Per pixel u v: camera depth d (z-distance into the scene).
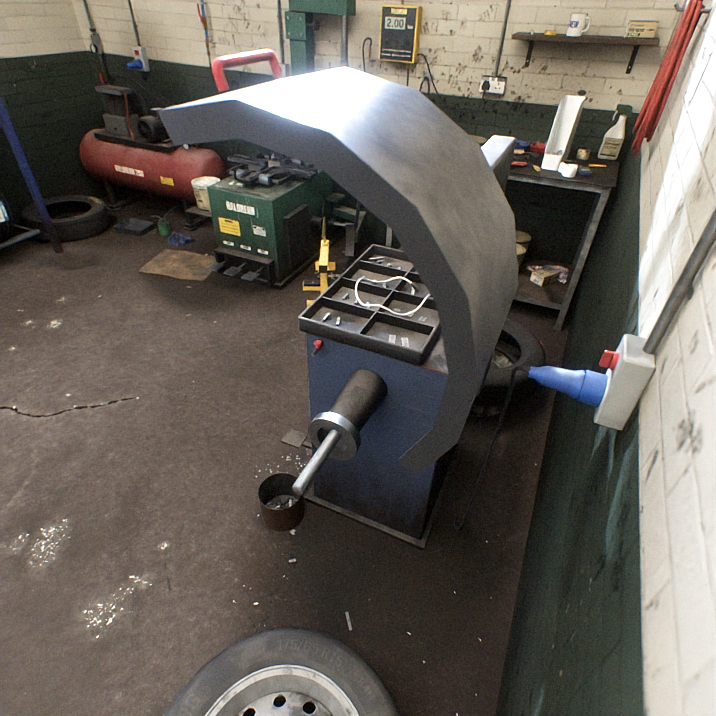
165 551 1.811
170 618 1.627
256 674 1.204
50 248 3.721
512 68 2.897
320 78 0.822
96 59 4.094
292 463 2.147
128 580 1.724
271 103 0.676
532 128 3.024
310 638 1.259
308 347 1.501
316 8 3.003
